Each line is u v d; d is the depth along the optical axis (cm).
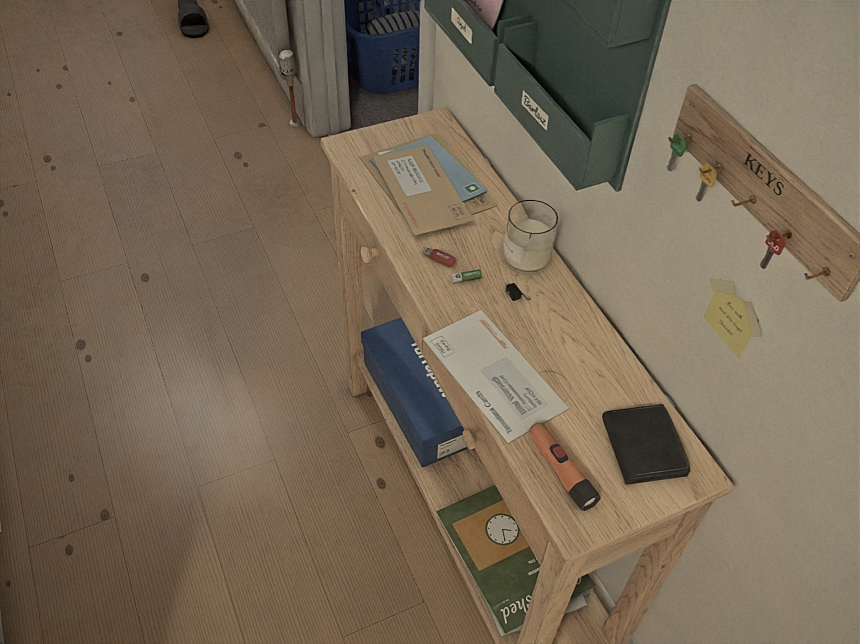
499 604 163.1
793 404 99.9
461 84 160.8
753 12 86.9
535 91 119.8
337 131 286.4
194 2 335.3
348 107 283.4
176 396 216.2
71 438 207.3
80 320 231.5
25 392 215.7
